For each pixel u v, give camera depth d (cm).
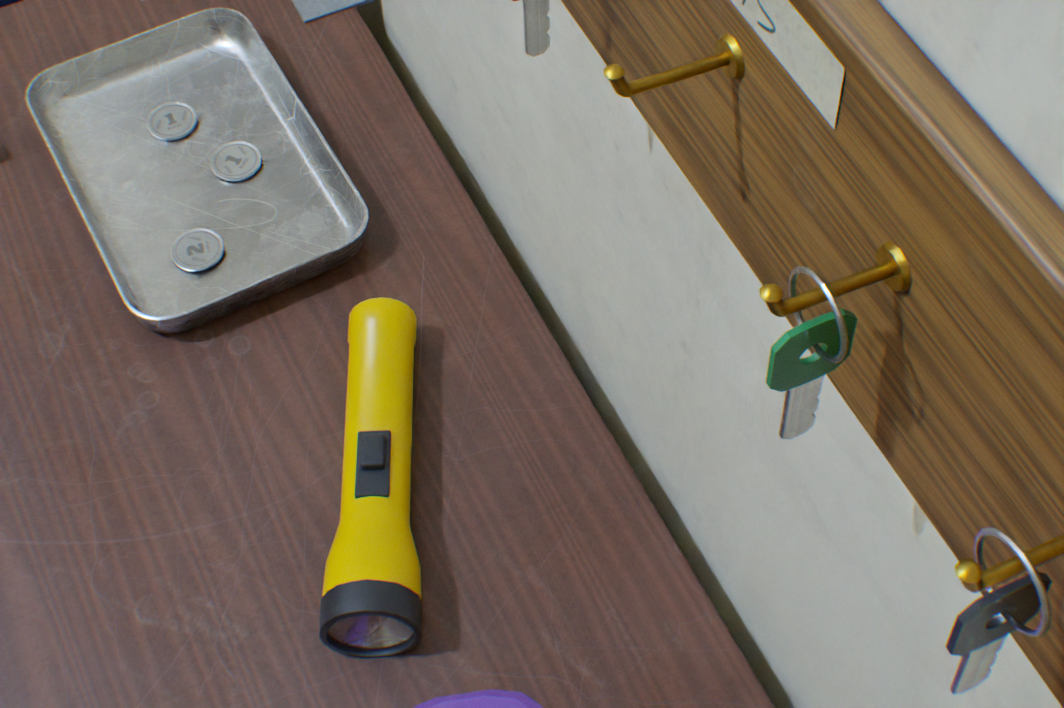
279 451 74.2
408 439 71.8
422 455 73.9
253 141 85.0
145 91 87.4
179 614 69.5
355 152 84.8
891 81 39.6
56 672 68.1
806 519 59.8
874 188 42.0
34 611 69.8
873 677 59.3
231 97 87.0
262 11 91.2
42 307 79.4
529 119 73.7
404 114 86.3
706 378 64.3
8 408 75.9
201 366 77.1
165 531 71.9
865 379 46.7
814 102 43.3
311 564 70.8
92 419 75.5
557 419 74.9
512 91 74.6
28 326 78.7
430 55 86.0
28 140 85.9
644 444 75.5
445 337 77.7
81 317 79.0
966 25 38.5
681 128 52.7
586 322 77.1
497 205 84.5
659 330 67.5
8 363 77.5
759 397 59.7
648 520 71.6
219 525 72.0
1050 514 39.7
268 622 69.2
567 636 68.5
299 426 75.0
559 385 76.0
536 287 83.2
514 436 74.4
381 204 82.7
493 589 69.9
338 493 72.8
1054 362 37.1
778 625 67.1
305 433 74.7
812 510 58.9
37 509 72.7
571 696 66.9
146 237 81.4
